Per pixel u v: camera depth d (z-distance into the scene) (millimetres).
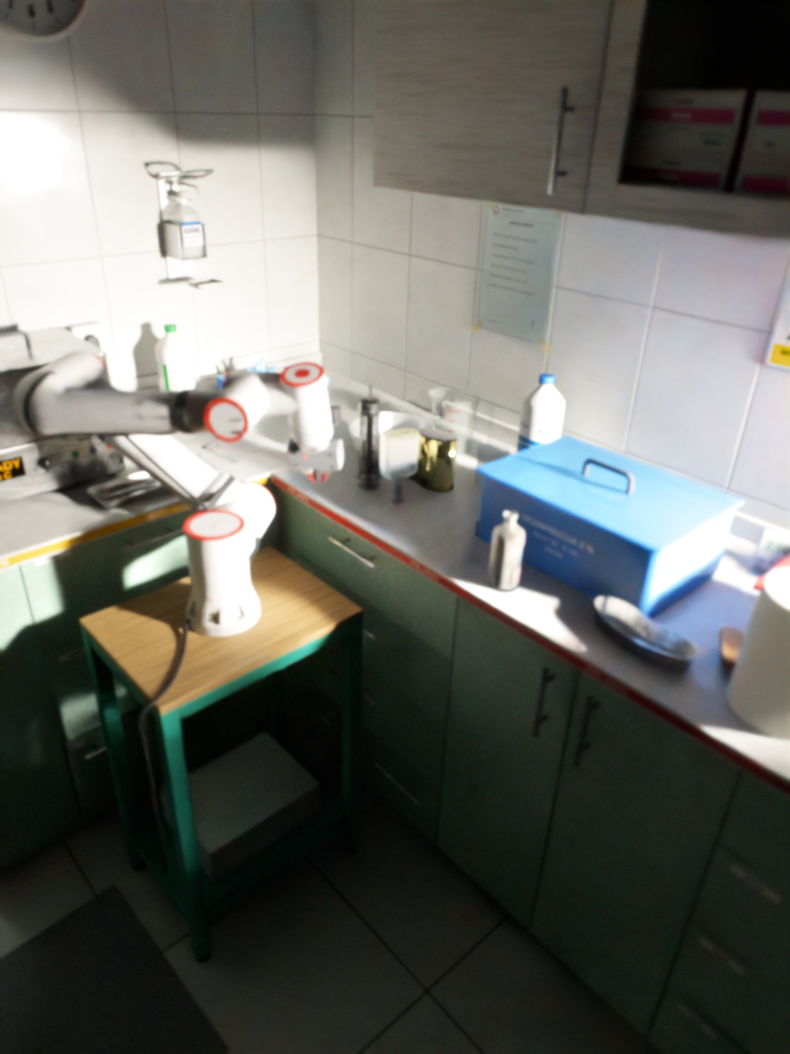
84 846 1945
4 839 1770
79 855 1922
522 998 1639
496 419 2032
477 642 1492
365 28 1958
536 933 1646
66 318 1960
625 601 1318
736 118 1110
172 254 2036
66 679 1714
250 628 1522
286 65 2090
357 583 1755
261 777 1835
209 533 1427
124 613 1556
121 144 1887
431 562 1482
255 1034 1563
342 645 1633
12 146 1735
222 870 1696
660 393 1647
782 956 1166
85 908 1790
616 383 1722
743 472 1561
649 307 1605
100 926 1752
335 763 2209
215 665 1420
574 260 1706
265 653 1454
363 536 1607
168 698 1339
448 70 1406
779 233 1070
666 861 1290
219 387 2228
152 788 1392
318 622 1545
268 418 2133
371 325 2299
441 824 1804
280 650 1465
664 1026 1422
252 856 1751
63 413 1352
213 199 2098
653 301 1594
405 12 1440
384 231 2133
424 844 1974
